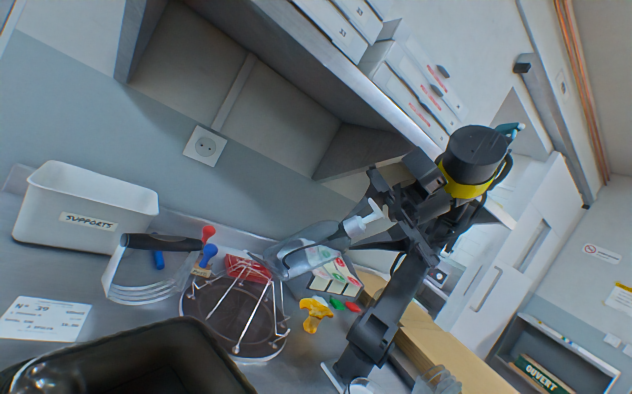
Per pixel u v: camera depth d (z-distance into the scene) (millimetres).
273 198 840
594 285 2283
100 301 405
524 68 1177
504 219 879
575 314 2303
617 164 2301
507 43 1145
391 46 446
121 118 588
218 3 476
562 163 1732
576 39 1408
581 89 1563
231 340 457
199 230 739
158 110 617
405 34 458
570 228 2450
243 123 719
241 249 823
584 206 2326
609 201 2404
